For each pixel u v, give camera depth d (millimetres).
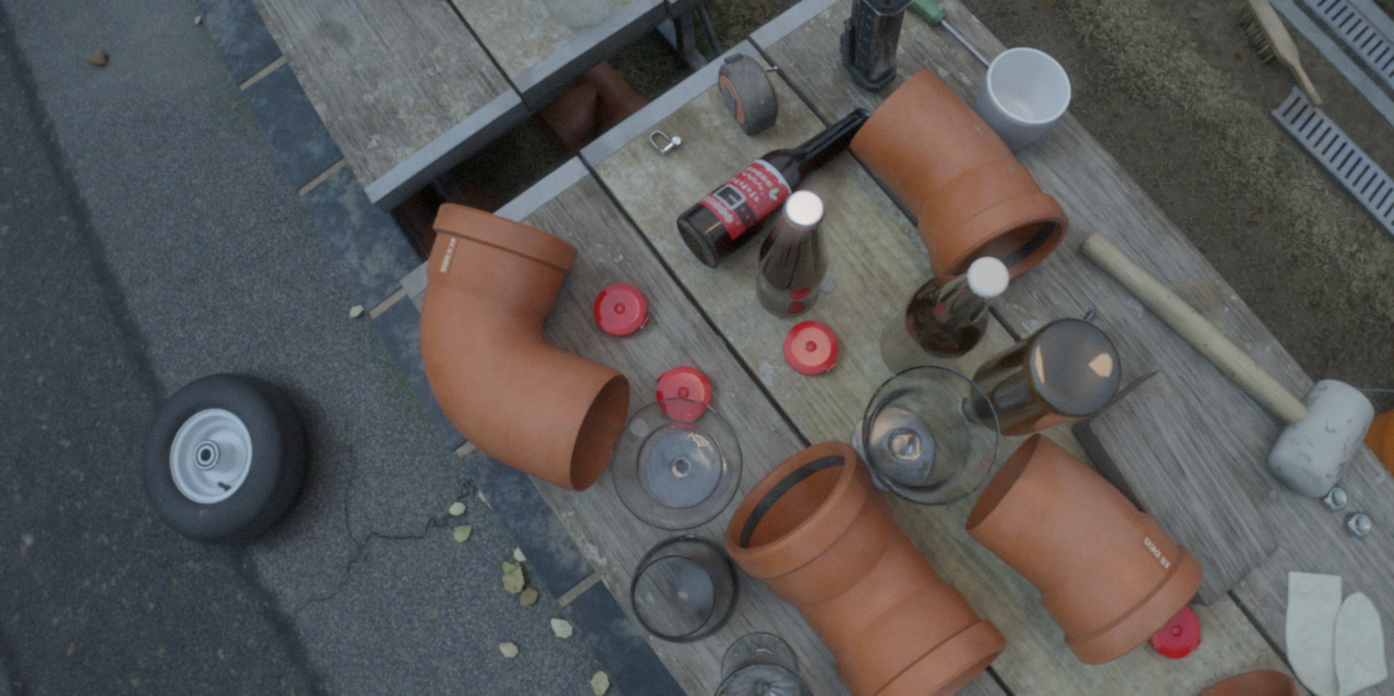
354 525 1444
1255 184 1679
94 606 1379
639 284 790
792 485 703
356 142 969
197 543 1424
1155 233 811
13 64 1764
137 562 1408
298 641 1373
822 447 682
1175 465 693
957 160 716
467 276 666
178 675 1345
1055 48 1778
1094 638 595
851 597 602
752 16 1785
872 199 820
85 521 1429
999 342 774
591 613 925
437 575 1419
